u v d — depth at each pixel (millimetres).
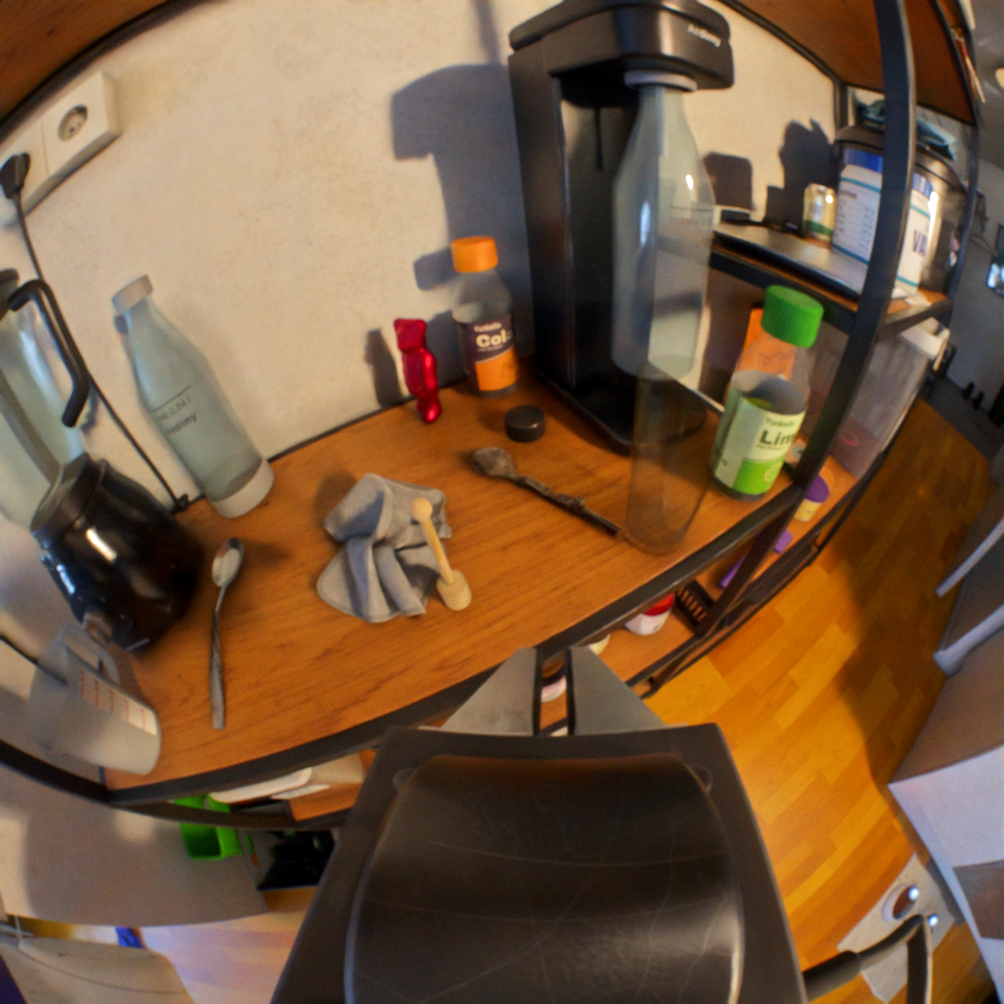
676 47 102
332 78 187
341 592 297
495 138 309
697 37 95
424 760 55
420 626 275
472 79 243
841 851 495
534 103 212
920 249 216
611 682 104
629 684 573
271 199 258
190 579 297
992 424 1559
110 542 208
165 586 263
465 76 237
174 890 310
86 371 156
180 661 256
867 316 187
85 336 215
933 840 313
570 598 279
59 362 204
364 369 446
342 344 411
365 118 239
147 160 143
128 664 248
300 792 390
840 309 209
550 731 538
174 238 224
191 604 298
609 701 95
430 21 166
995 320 1209
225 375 356
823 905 389
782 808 664
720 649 1026
